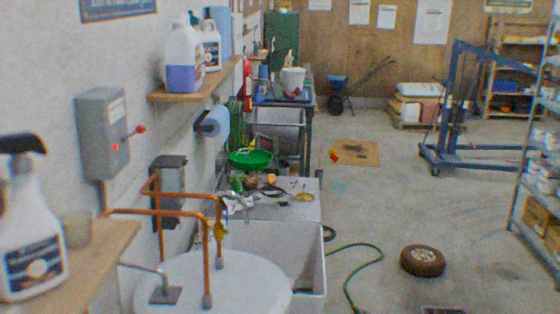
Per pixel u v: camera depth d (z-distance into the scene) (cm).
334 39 786.9
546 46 364.0
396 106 758.2
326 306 313.1
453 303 319.6
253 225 239.5
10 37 87.4
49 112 102.1
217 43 207.3
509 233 413.9
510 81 783.9
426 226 422.1
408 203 466.2
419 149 593.5
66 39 108.1
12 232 72.8
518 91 775.9
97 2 122.7
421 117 702.4
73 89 112.4
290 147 416.8
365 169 550.1
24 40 91.8
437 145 560.1
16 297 75.5
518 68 520.4
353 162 569.8
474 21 766.5
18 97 90.6
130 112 151.0
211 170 295.7
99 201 130.0
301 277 246.5
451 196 484.7
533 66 770.8
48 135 102.0
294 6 772.1
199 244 200.7
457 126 543.3
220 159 309.2
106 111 113.8
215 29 207.7
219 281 145.7
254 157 328.0
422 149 573.7
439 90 746.6
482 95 804.8
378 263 363.5
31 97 95.0
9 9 86.7
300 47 794.0
